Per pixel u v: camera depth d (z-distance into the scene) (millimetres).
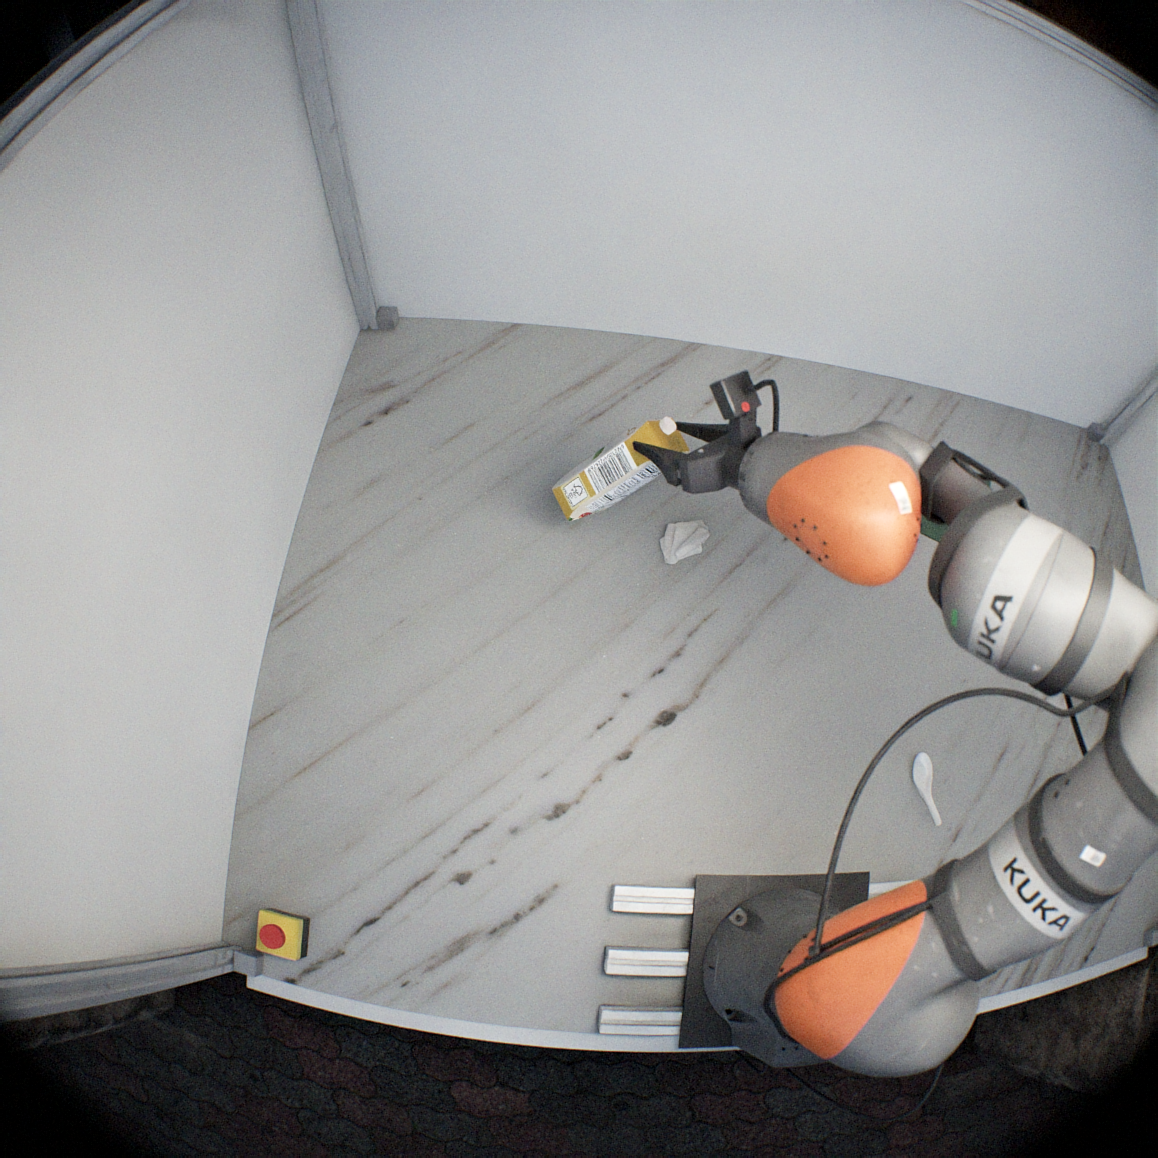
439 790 997
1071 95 652
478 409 1288
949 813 1004
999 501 497
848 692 1092
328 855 939
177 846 758
